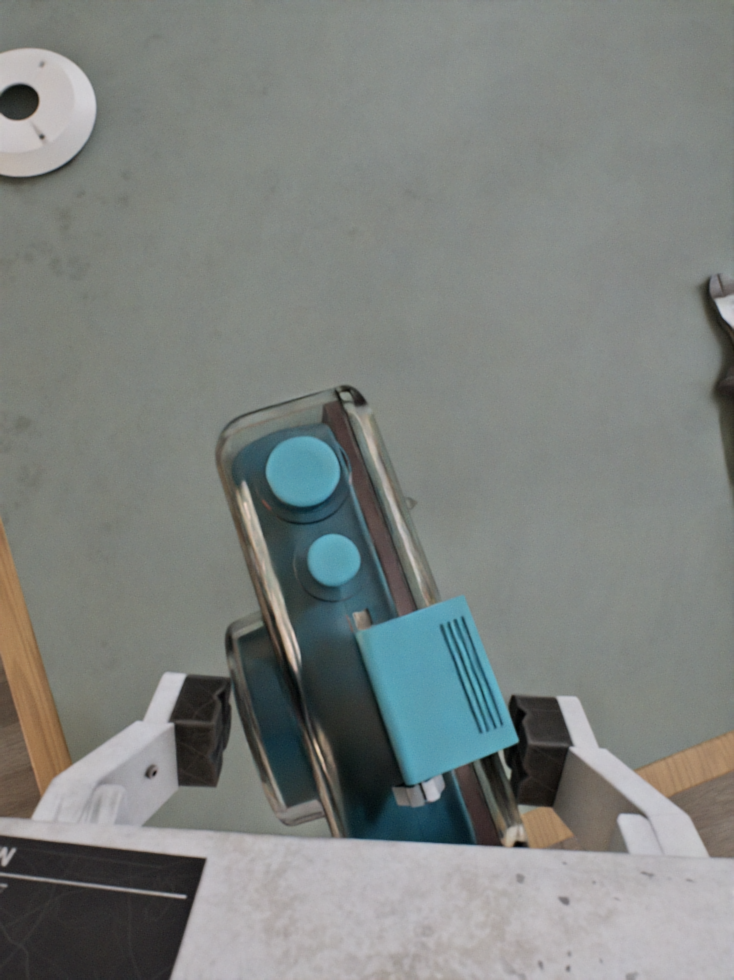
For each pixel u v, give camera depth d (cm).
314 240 47.1
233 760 42.3
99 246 46.5
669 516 45.3
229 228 47.0
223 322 46.1
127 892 9.2
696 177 48.7
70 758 42.1
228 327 46.0
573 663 43.8
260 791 42.1
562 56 49.6
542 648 43.8
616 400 46.2
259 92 48.5
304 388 45.6
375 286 46.8
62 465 44.4
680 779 43.0
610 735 43.2
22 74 46.3
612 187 48.4
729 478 45.8
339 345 46.1
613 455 45.7
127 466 44.6
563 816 14.0
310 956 8.6
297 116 48.3
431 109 48.7
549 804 14.2
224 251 46.8
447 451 45.4
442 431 45.6
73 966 8.3
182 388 45.4
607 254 47.6
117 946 8.6
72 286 46.1
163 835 10.2
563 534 44.9
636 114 49.2
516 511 45.0
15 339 45.5
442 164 48.2
